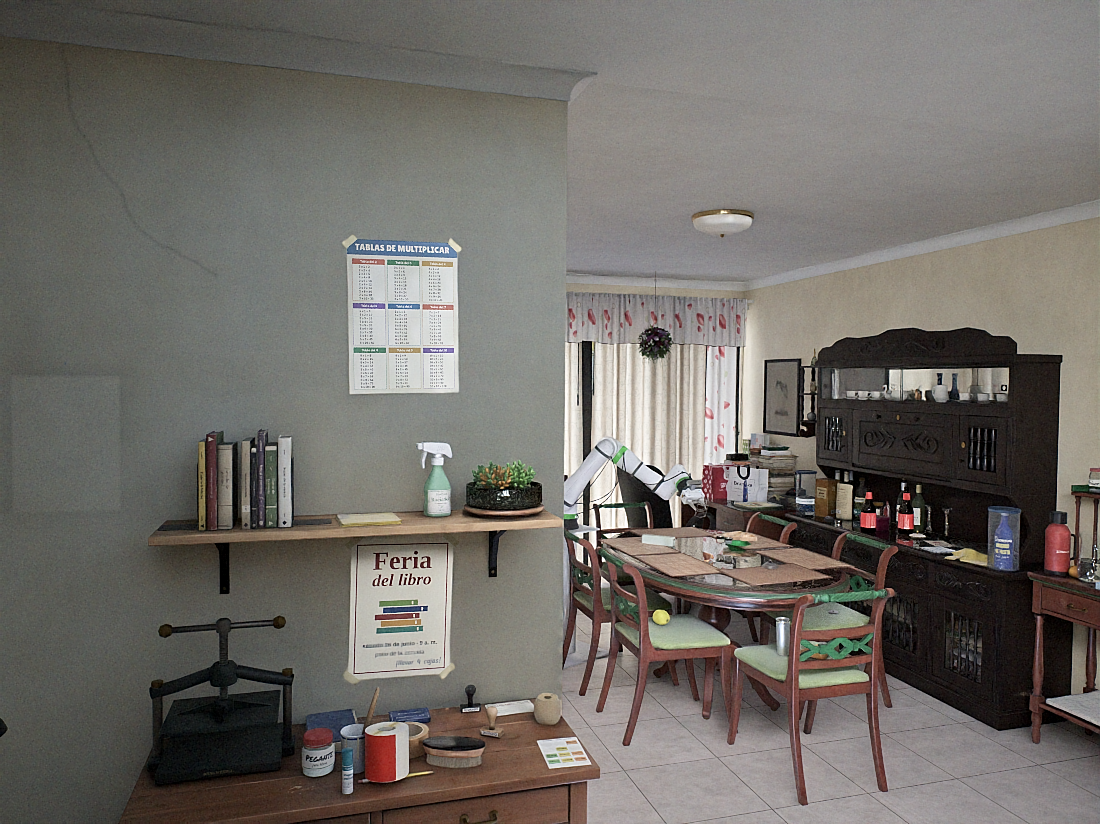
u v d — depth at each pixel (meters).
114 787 2.023
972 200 3.773
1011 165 3.171
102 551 1.997
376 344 2.173
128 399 2.003
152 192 2.003
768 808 3.105
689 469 6.804
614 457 4.726
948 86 2.342
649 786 3.266
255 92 2.065
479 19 1.936
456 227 2.226
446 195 2.215
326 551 2.154
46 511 1.959
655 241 4.931
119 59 1.972
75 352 1.966
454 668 2.266
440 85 2.195
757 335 6.731
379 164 2.160
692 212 4.090
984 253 4.447
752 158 3.105
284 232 2.096
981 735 3.771
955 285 4.649
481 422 2.265
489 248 2.255
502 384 2.279
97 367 1.981
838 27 1.963
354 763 1.853
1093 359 3.824
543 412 2.317
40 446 1.950
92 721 2.003
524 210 2.281
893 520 5.115
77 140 1.952
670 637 3.732
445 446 2.143
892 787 3.275
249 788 1.787
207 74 2.030
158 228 2.010
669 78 2.300
